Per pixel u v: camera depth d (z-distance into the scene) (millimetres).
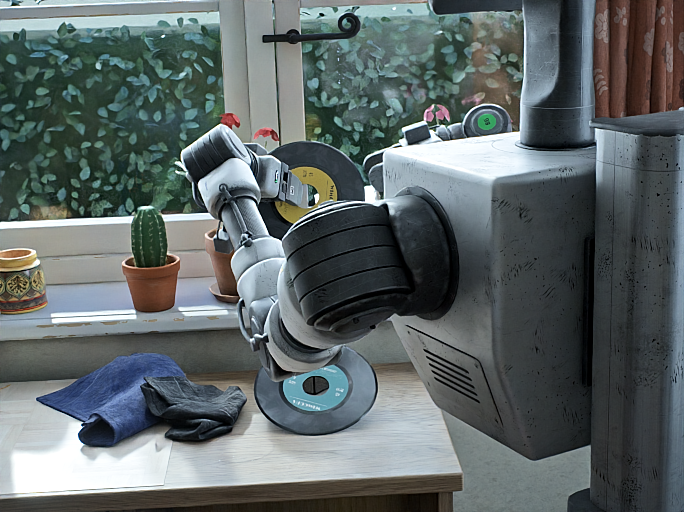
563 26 1085
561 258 1048
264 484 1478
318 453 1558
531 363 1056
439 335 1118
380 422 1651
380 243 1048
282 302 1125
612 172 986
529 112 1121
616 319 1010
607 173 991
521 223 1018
